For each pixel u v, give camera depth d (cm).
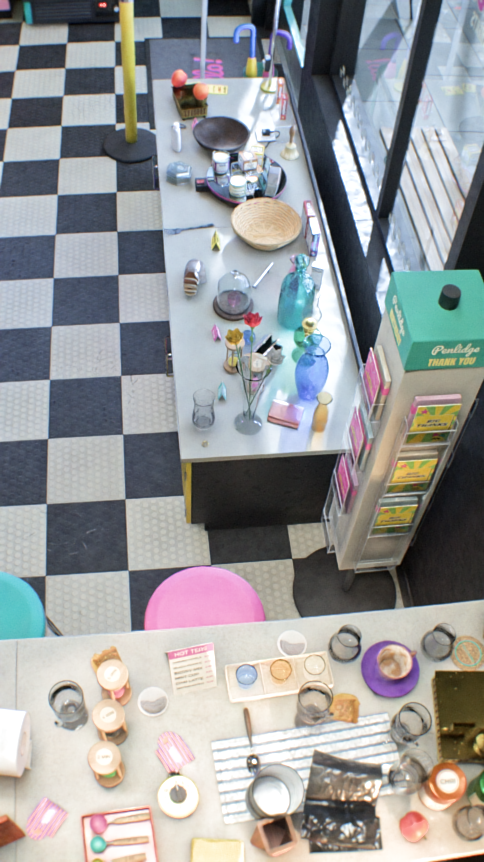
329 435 286.0
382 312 318.1
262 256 334.5
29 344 366.0
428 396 195.7
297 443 283.3
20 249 400.0
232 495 299.5
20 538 311.5
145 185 432.4
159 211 421.1
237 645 197.5
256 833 165.5
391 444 211.3
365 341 342.6
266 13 524.0
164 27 527.8
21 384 353.1
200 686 190.0
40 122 460.4
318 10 385.1
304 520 320.5
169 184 357.2
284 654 196.7
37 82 483.8
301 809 175.9
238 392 294.3
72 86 482.7
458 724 177.2
